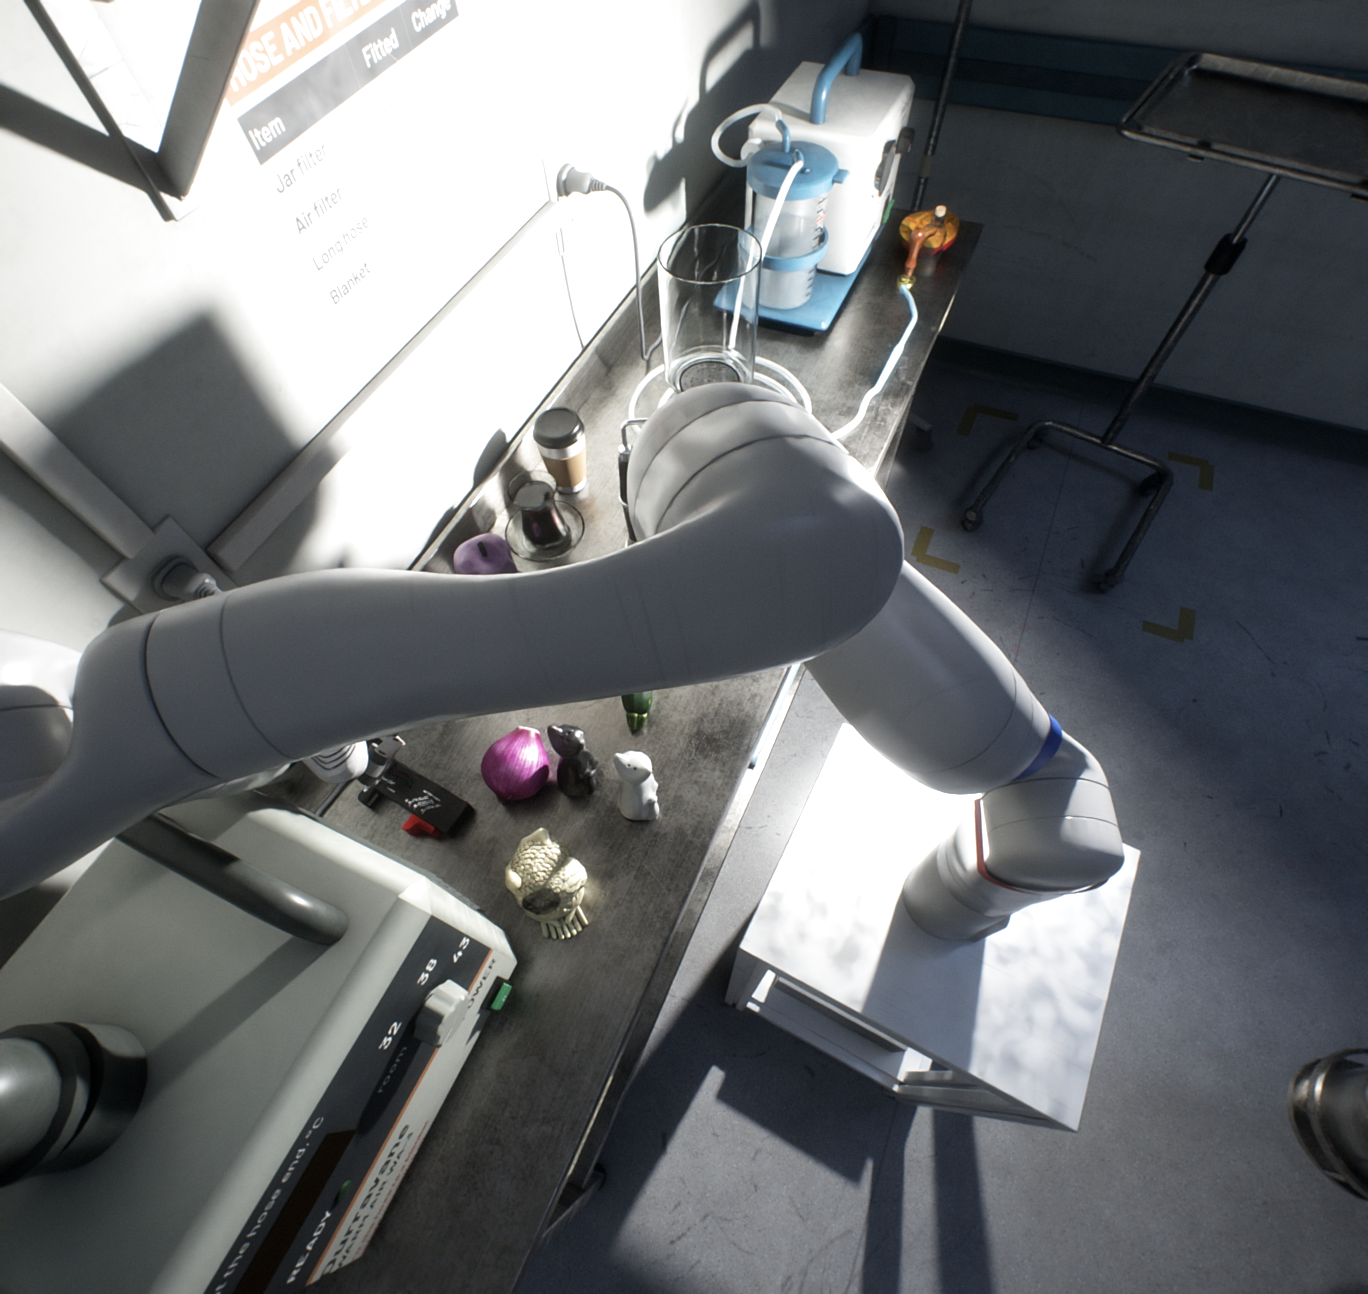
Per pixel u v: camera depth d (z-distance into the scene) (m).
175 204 0.482
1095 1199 1.241
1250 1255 1.194
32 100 0.402
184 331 0.522
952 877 0.655
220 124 0.495
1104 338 2.082
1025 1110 0.730
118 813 0.253
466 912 0.534
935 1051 0.731
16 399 0.431
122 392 0.498
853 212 1.056
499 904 0.705
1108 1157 1.270
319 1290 0.562
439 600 0.240
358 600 0.244
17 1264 0.355
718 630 0.251
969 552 1.963
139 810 0.259
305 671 0.241
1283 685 1.716
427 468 0.825
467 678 0.248
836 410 1.038
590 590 0.236
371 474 0.746
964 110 1.788
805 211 0.984
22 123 0.402
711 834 0.730
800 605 0.251
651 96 0.981
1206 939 1.442
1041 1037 0.733
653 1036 1.402
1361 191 1.075
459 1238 0.574
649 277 1.125
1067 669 1.766
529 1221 0.577
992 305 2.141
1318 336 1.857
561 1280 1.221
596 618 0.240
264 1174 0.380
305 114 0.546
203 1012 0.409
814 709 1.745
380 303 0.678
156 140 0.459
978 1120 1.307
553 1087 0.624
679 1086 1.357
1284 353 1.921
